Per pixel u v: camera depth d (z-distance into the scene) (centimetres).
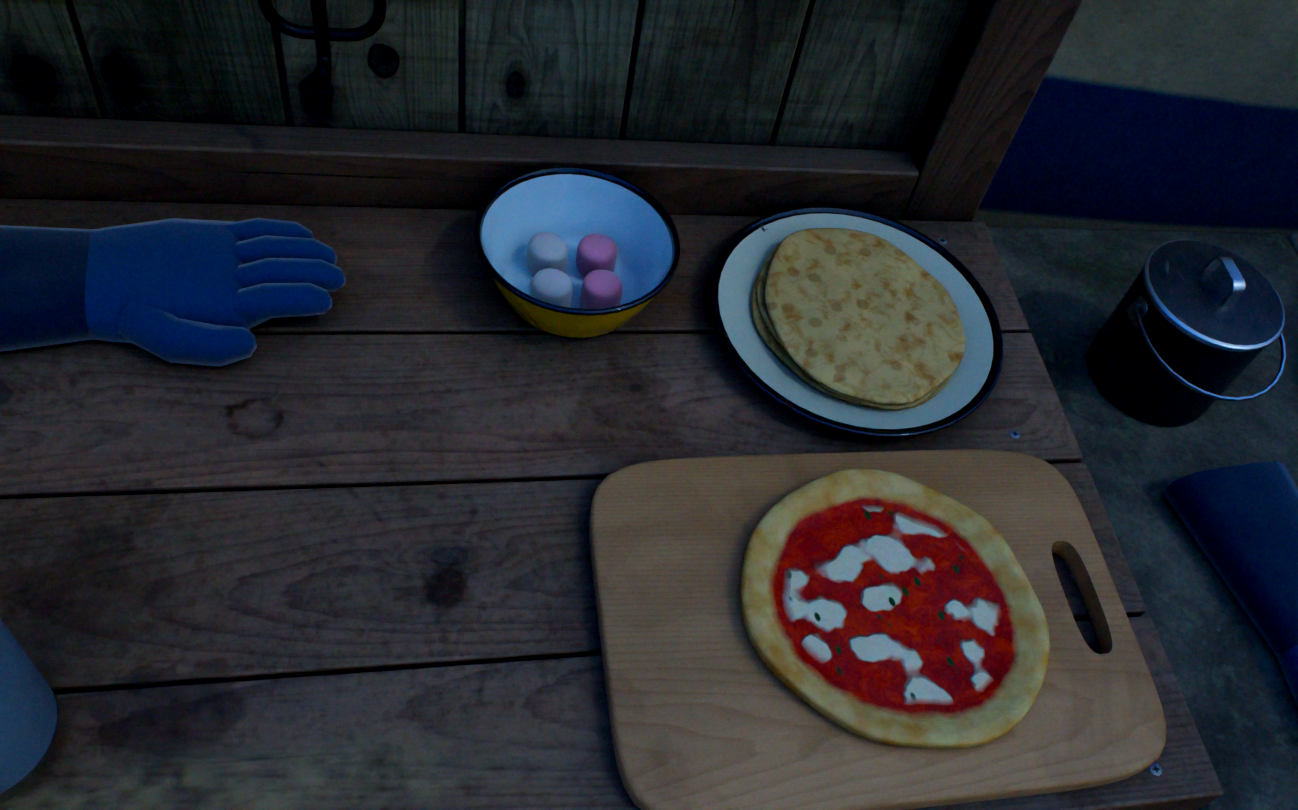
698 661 67.4
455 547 70.8
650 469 74.9
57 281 72.8
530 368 80.2
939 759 66.6
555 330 80.4
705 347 84.4
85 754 59.6
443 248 85.4
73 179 80.3
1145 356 94.7
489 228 81.6
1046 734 68.9
